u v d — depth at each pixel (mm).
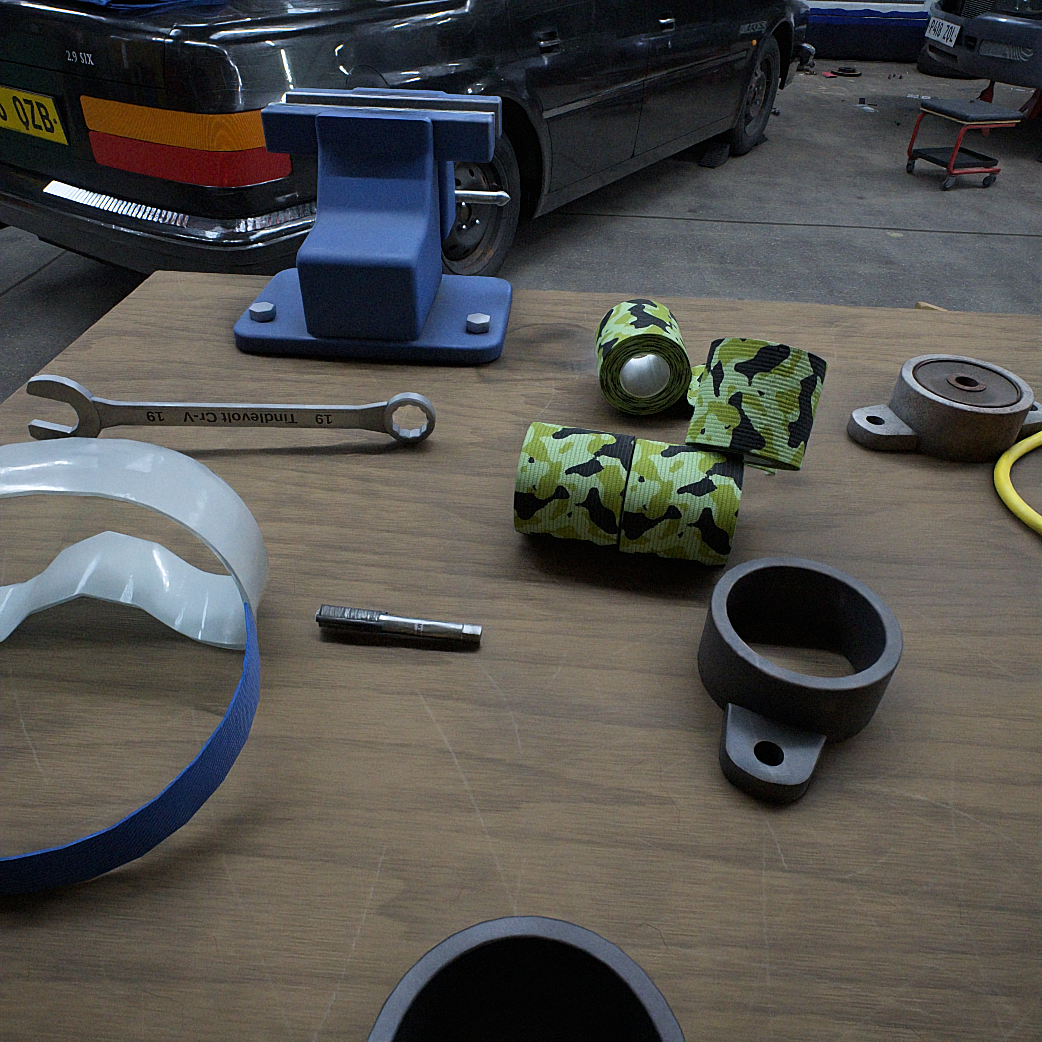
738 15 3773
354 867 262
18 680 319
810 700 287
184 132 1909
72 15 1854
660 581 376
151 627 344
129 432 465
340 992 232
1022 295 3081
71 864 248
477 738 303
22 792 280
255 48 1830
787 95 6170
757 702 299
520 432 476
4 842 265
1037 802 288
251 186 1927
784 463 359
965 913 255
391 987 234
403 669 329
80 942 241
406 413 490
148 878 257
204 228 1921
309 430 472
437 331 550
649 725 310
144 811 250
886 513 422
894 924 252
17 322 2660
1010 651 346
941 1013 232
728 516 348
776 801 284
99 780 285
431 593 365
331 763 293
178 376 519
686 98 3637
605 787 288
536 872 262
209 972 235
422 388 515
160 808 254
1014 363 567
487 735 304
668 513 353
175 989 232
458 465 447
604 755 299
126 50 1806
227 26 1795
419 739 302
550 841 271
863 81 6753
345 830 272
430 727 307
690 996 234
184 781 257
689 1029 227
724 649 303
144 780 285
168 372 523
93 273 3009
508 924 200
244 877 258
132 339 560
